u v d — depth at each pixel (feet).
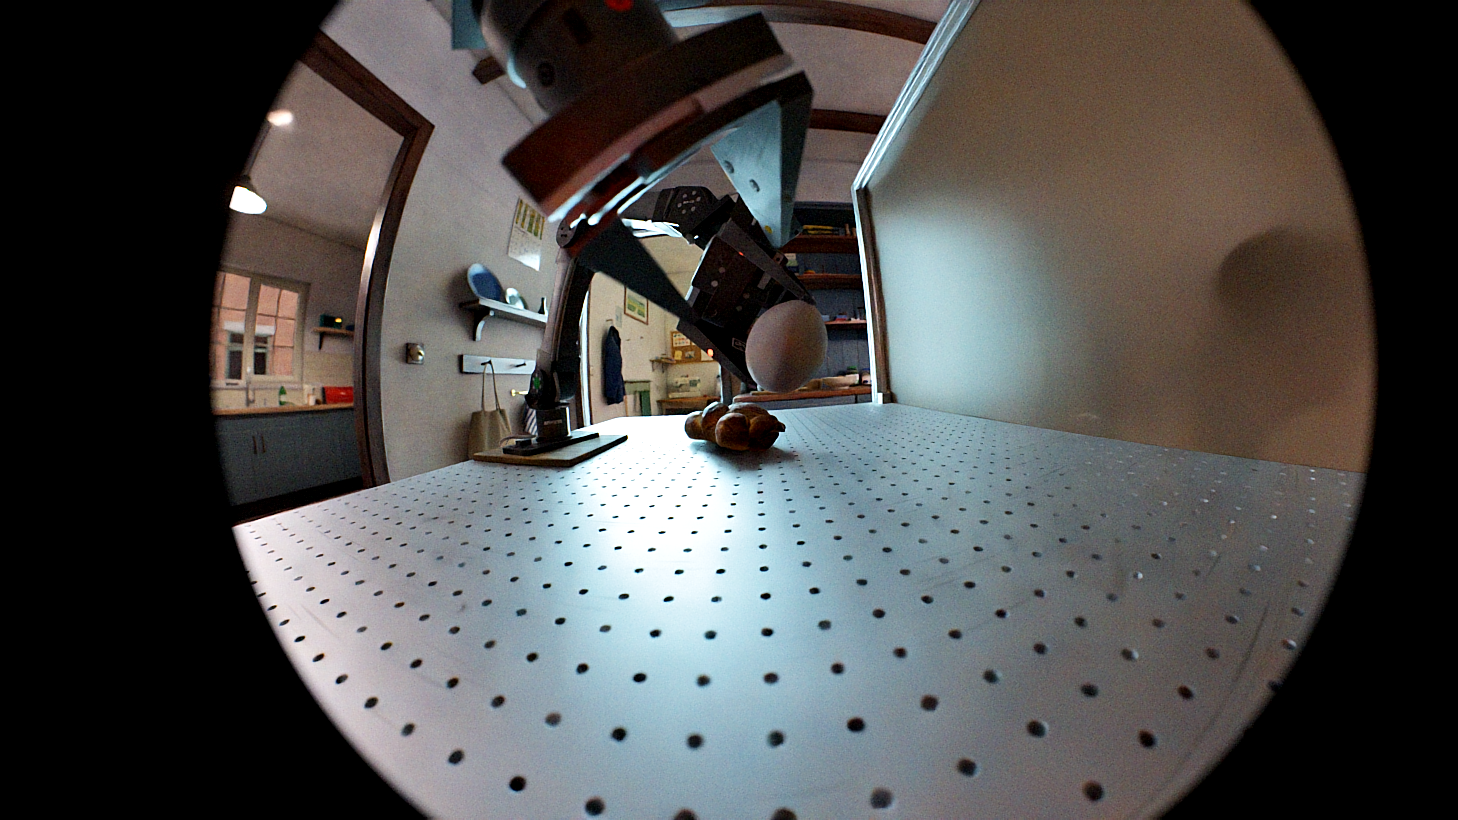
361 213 3.111
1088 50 0.536
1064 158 0.891
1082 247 0.931
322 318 2.917
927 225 2.184
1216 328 0.420
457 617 0.212
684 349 14.350
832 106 5.052
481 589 0.293
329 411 2.873
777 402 5.147
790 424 2.240
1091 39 0.494
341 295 3.690
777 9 2.628
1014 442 1.111
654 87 0.197
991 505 0.623
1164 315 0.610
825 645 0.300
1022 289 1.340
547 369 1.281
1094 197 0.808
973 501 0.667
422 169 1.890
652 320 12.553
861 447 1.391
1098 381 0.925
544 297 4.938
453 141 2.249
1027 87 0.924
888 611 0.351
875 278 3.334
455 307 2.962
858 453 1.289
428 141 1.824
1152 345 0.669
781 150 0.336
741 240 0.741
